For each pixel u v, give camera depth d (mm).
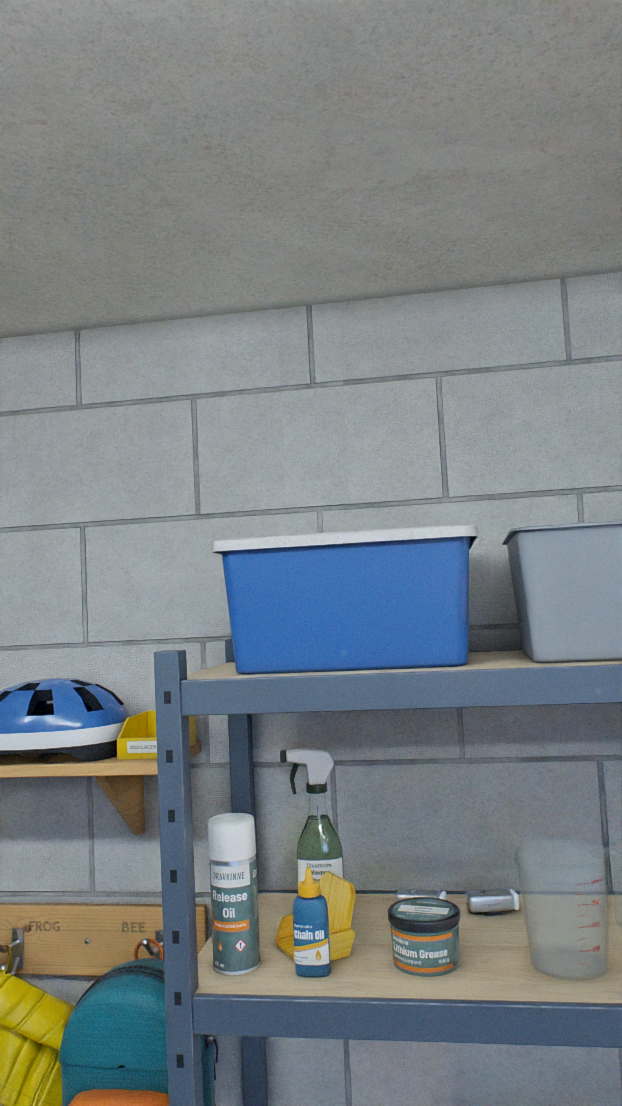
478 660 1181
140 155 980
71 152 967
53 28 763
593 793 1355
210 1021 1031
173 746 1061
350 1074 1384
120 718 1361
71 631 1518
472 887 1375
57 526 1537
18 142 941
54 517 1539
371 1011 1001
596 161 1044
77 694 1337
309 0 744
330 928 1179
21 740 1288
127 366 1537
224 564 1134
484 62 841
